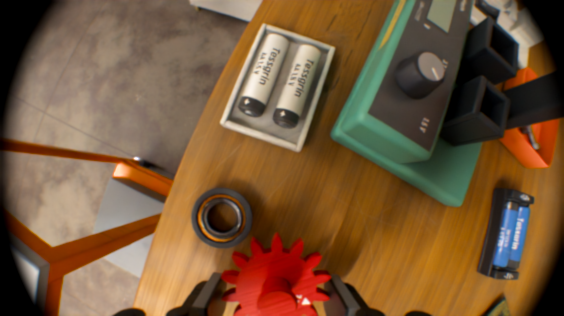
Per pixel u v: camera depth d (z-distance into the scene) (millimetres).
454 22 94
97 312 901
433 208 133
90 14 994
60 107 951
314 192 127
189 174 122
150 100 998
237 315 97
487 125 83
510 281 136
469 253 133
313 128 129
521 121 89
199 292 93
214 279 100
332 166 129
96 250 209
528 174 143
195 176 122
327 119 130
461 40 94
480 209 136
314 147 129
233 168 124
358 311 75
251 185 124
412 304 128
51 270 144
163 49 1018
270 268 100
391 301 127
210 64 1032
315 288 101
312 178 127
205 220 115
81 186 941
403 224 130
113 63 992
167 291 116
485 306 132
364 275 126
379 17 138
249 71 125
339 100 132
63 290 888
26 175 908
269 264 100
